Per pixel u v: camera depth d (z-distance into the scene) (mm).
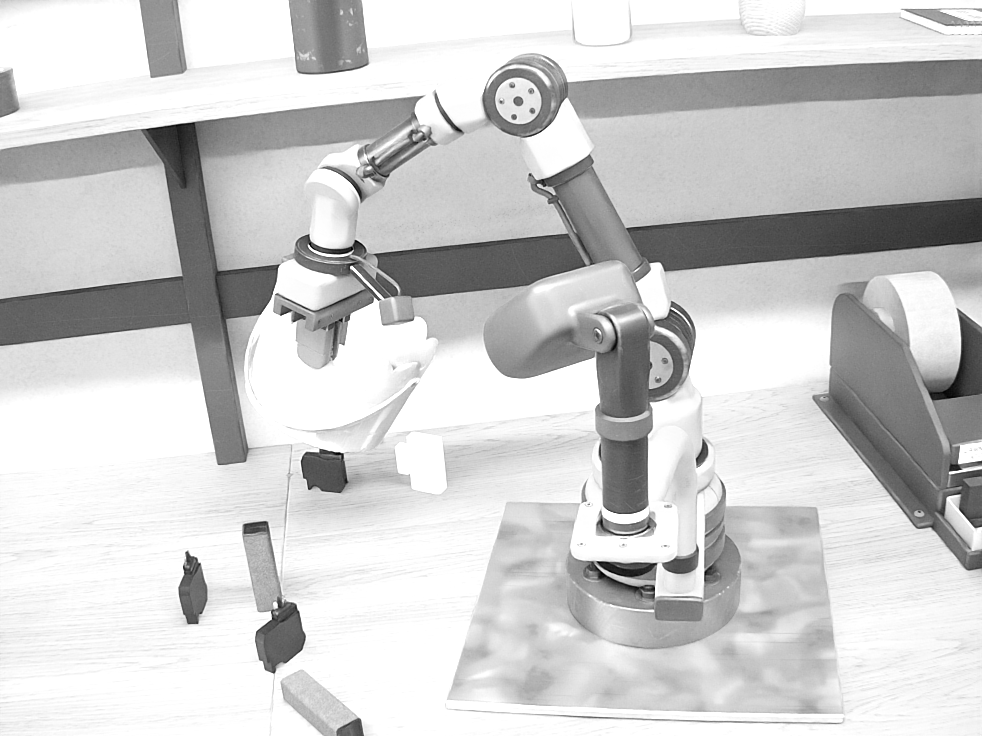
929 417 1241
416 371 1215
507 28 1394
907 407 1300
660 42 1241
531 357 674
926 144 1497
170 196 1386
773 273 1555
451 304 1535
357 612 1212
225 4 1353
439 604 1214
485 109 982
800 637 1086
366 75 1181
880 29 1267
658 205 1503
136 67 1373
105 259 1468
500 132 1447
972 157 1509
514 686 1065
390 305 1056
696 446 1072
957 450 1212
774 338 1595
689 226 1474
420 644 1153
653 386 1037
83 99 1242
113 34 1354
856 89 1459
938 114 1481
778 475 1392
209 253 1420
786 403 1564
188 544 1361
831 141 1485
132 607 1247
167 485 1499
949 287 1587
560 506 1354
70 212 1438
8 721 1073
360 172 1041
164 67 1322
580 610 1134
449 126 1006
